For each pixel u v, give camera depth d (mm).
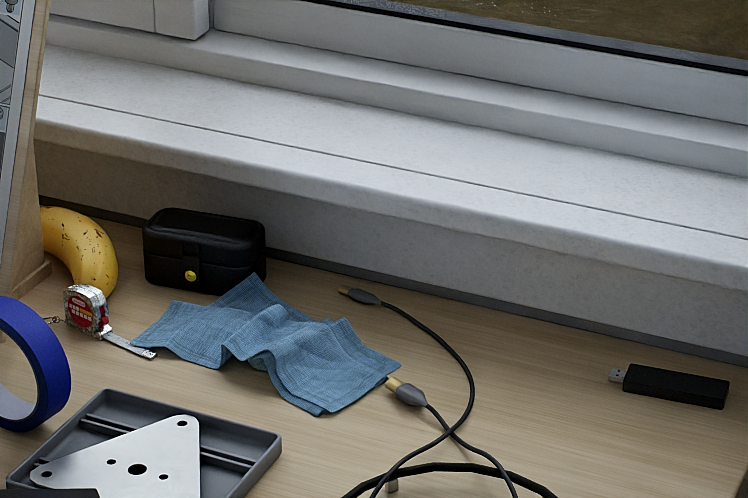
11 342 1413
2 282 1380
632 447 1290
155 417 1314
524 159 1456
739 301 1349
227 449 1279
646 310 1387
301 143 1481
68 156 1568
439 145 1479
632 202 1389
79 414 1299
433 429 1309
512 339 1419
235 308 1441
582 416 1324
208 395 1347
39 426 1311
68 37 1656
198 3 1598
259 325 1386
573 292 1408
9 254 1376
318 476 1257
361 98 1549
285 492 1241
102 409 1323
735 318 1357
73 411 1328
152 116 1528
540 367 1383
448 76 1547
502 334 1426
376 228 1461
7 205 1372
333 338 1391
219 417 1293
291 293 1482
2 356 1395
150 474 1237
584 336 1423
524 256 1413
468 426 1312
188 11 1596
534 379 1368
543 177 1427
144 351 1397
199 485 1226
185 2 1593
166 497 1214
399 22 1551
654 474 1261
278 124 1514
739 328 1359
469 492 1242
